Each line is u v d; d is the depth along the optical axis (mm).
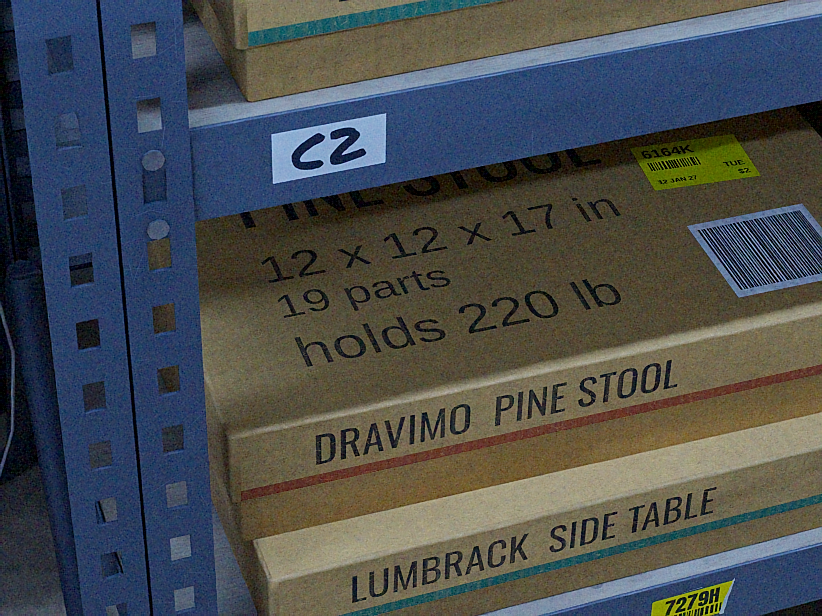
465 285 1327
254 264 1340
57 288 1052
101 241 1044
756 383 1332
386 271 1337
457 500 1310
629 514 1329
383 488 1289
